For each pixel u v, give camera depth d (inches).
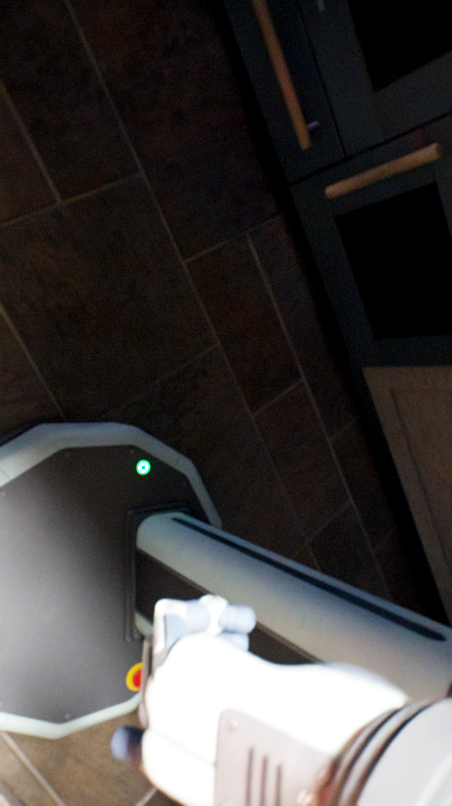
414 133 37.37
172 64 45.63
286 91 40.60
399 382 51.83
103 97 42.25
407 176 39.44
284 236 53.98
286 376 55.11
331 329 58.59
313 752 5.55
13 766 40.92
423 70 34.77
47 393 41.06
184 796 6.61
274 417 54.45
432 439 52.98
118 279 43.84
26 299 39.67
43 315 40.46
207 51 47.59
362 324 50.64
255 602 24.08
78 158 41.35
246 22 42.64
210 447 50.05
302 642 21.46
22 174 39.01
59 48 40.07
